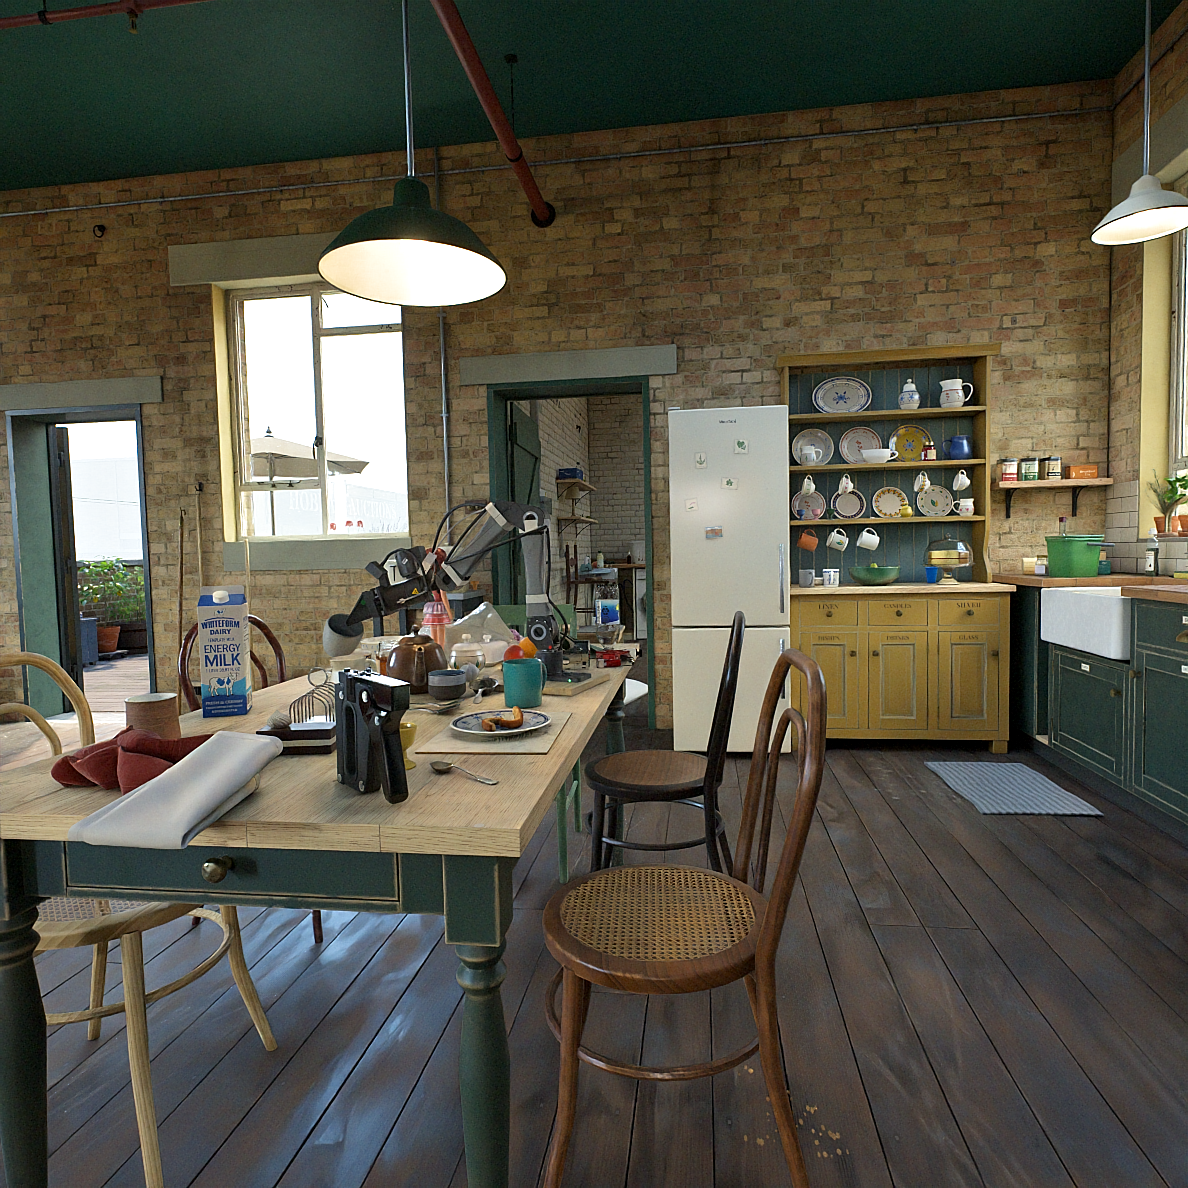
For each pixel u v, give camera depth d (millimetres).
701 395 4328
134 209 4746
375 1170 1307
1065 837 2701
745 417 3675
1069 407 4063
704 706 3784
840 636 3856
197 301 4725
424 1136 1381
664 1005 1761
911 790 3254
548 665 1747
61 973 1955
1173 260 3671
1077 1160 1294
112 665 7719
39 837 950
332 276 1738
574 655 2002
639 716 4818
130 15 2654
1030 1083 1480
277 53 3603
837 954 1963
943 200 4087
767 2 3339
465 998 965
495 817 900
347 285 1795
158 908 1334
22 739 4568
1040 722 3673
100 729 4793
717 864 1934
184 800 878
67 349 4872
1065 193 4001
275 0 3260
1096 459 4059
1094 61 3803
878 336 4176
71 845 1035
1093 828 2779
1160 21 3519
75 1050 1646
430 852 878
